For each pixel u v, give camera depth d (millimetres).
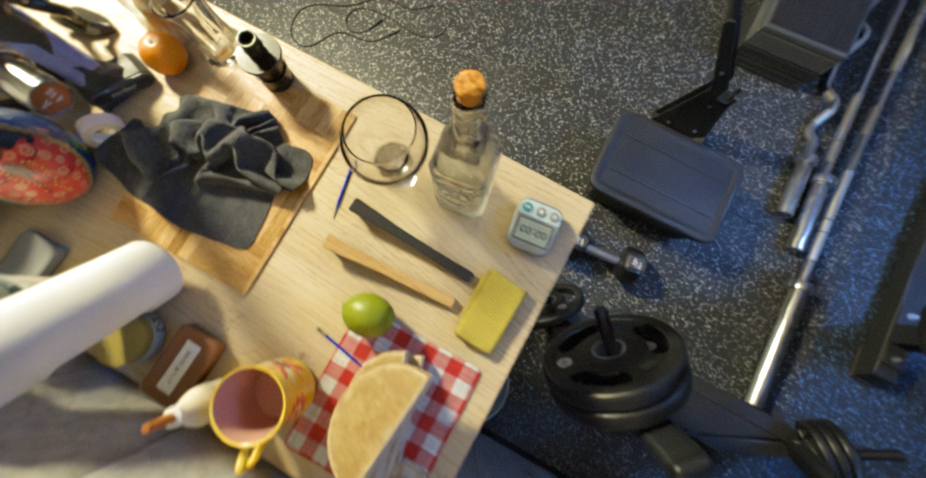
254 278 563
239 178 579
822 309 1350
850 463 984
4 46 523
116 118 572
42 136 498
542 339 1332
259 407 524
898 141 1447
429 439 530
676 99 1348
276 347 551
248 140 547
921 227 1359
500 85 1479
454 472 526
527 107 1466
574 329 840
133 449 448
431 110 1463
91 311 431
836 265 1374
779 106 1469
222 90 610
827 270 1371
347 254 545
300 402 487
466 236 577
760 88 1480
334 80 616
